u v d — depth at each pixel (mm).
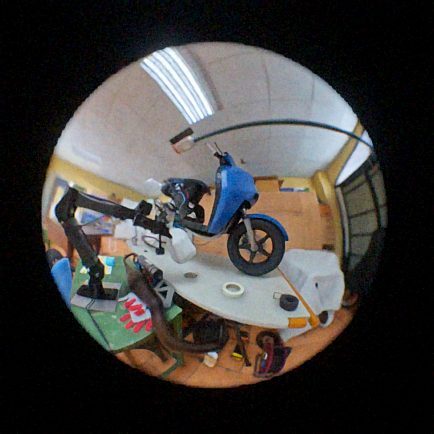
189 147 1211
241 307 236
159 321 133
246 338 328
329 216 910
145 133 975
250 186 604
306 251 856
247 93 457
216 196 590
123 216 255
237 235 630
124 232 2936
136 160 1611
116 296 158
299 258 818
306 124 419
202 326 490
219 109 741
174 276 426
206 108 752
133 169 1948
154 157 1610
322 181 1095
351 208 528
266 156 1373
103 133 599
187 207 753
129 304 156
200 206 1118
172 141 1488
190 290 328
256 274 494
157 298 211
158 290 289
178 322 206
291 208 1296
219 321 212
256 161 1567
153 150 1403
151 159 1662
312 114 351
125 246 2214
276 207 1431
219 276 511
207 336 392
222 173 660
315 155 890
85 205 126
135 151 1326
